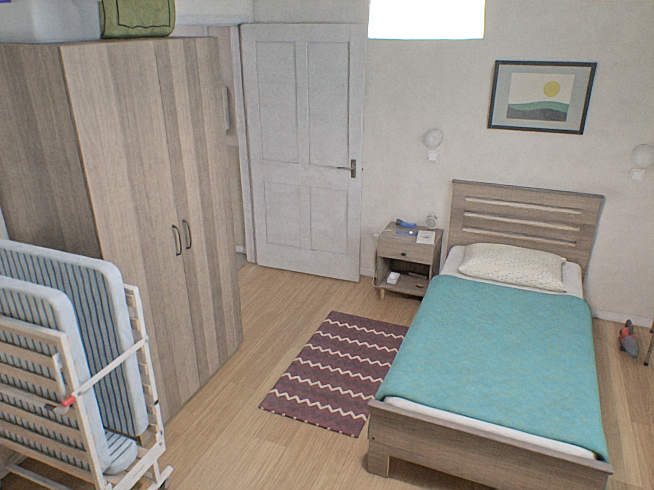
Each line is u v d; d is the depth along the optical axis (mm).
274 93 3969
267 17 3937
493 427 2190
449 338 2771
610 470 2002
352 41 3593
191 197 2659
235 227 4843
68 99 1898
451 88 3611
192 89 2533
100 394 2241
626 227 3512
